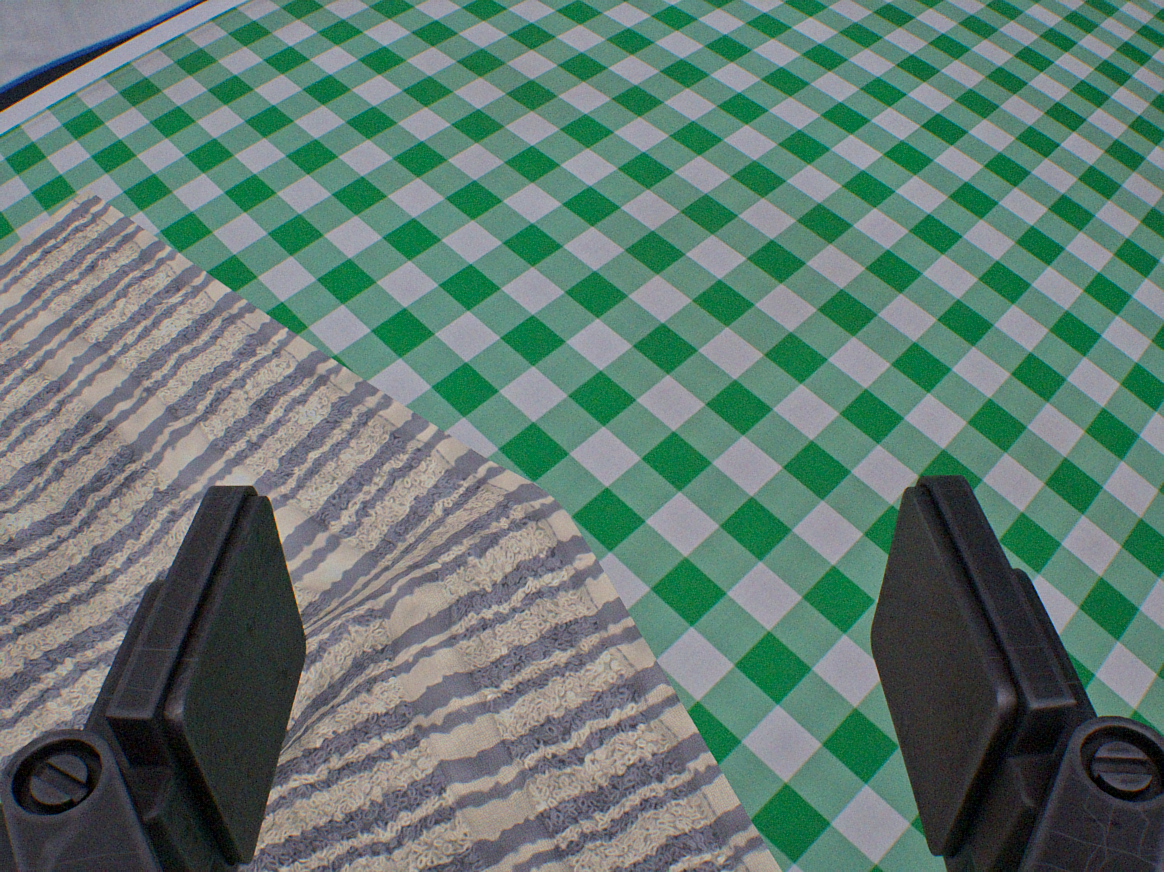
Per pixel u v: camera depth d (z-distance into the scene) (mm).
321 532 320
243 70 464
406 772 278
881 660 129
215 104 449
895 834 271
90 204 407
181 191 416
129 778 91
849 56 472
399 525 322
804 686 297
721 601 312
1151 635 303
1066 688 87
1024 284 389
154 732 89
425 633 293
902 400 356
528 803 273
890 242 400
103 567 311
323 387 352
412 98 449
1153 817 77
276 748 120
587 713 288
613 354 366
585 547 318
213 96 453
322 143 431
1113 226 410
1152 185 428
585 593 309
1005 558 104
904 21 493
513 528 311
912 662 116
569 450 343
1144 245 404
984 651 94
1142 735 85
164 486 329
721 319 376
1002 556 104
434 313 377
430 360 364
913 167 427
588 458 342
